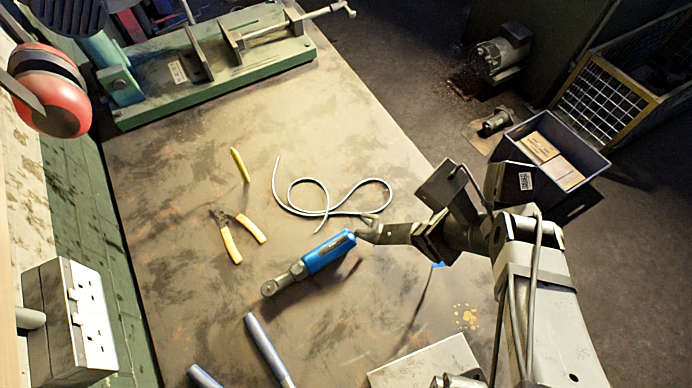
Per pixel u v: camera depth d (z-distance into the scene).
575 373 0.263
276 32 1.045
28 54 0.434
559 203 1.795
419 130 2.059
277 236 0.774
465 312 0.689
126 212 0.809
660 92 1.873
